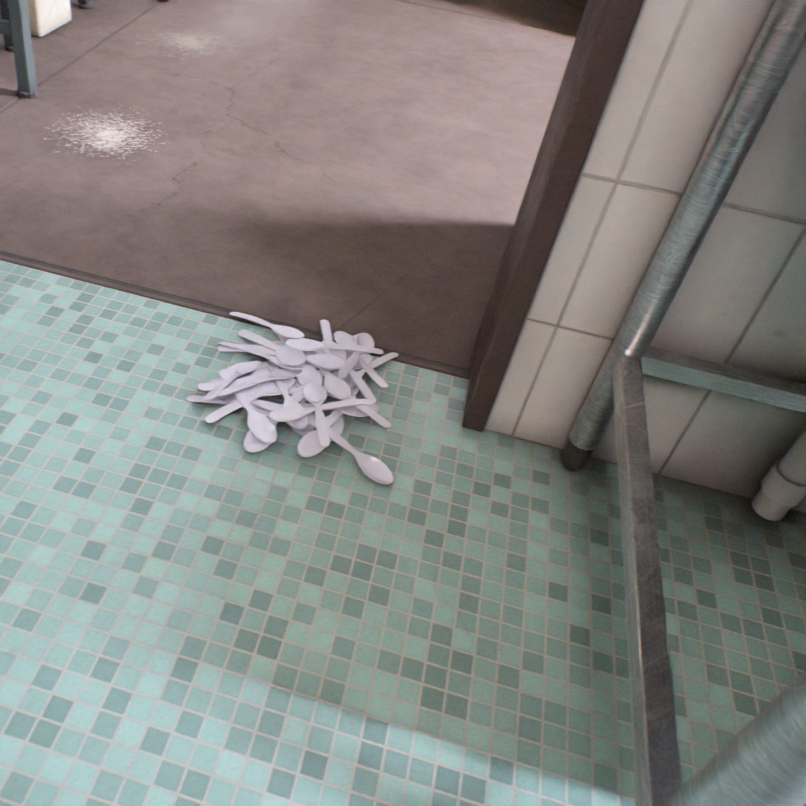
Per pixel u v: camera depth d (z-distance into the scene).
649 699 0.605
